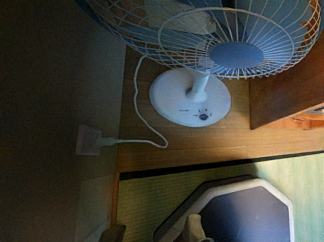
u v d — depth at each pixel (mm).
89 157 402
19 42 219
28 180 239
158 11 587
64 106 309
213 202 546
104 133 480
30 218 244
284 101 633
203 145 764
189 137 733
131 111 626
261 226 638
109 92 506
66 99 314
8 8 203
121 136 598
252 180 654
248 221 609
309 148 1203
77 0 179
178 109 692
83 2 183
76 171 352
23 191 231
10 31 207
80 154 359
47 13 263
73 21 327
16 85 217
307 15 257
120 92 600
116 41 548
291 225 726
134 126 624
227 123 850
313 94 497
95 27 411
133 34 235
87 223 402
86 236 400
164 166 663
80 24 349
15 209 221
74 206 349
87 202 399
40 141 257
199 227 164
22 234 232
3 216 205
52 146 282
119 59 580
